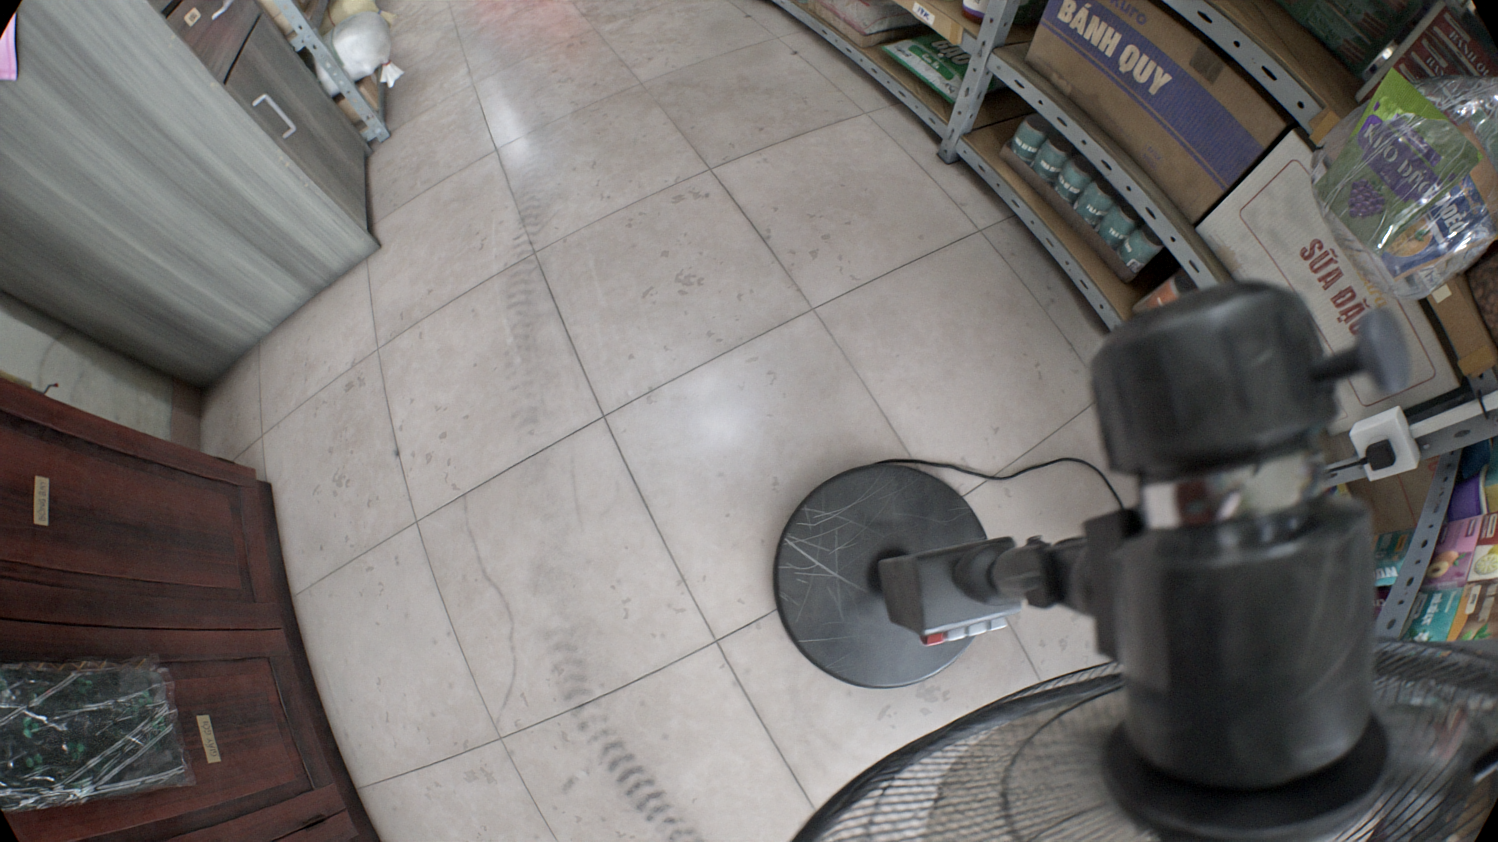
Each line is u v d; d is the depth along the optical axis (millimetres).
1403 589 245
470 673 761
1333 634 83
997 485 824
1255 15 338
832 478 823
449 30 1442
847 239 992
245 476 771
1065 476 821
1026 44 738
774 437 871
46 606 240
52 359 476
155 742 293
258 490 836
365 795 676
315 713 702
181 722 387
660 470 862
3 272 305
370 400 937
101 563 362
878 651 720
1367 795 57
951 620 433
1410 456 302
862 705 727
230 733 465
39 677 172
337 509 864
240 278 844
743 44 1237
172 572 500
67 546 307
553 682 756
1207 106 454
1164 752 122
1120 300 818
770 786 691
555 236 1034
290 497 876
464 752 714
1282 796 82
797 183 1045
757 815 675
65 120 279
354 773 690
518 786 696
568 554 823
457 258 1037
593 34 1310
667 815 679
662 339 938
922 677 710
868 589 732
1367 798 57
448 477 875
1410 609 221
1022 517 804
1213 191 522
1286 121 359
